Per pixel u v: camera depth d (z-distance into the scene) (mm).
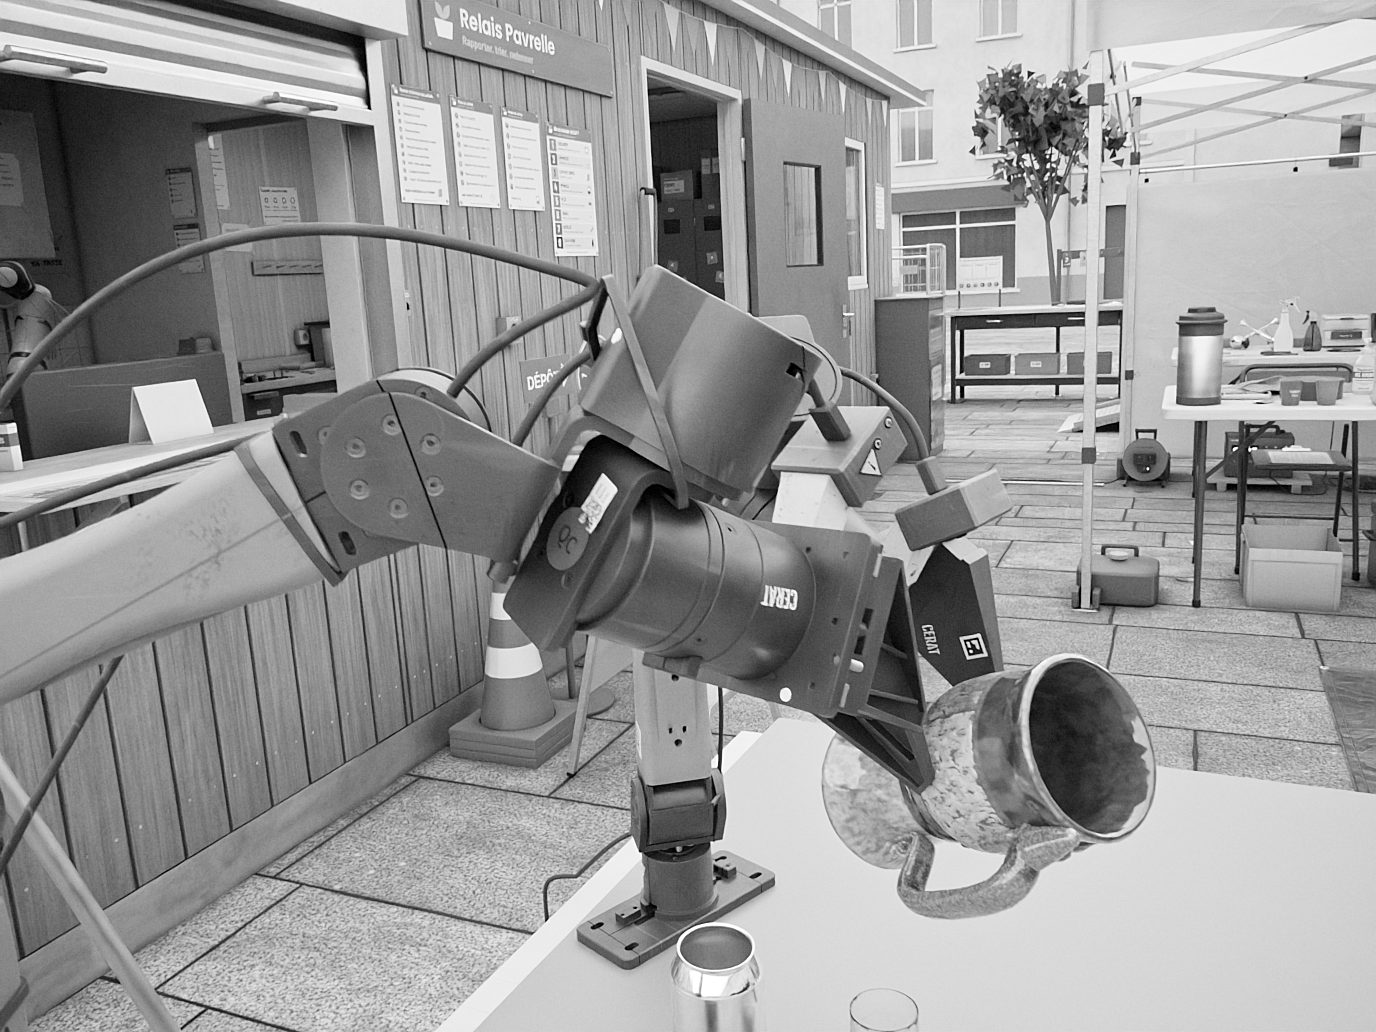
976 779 545
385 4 2626
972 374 10490
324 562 381
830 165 5776
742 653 437
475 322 3286
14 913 2041
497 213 3371
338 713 2814
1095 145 3838
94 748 2174
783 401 395
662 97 6773
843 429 481
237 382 5176
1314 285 6272
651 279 383
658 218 7832
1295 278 6296
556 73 3629
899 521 570
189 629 2374
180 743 2362
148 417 2314
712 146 8089
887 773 612
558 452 392
